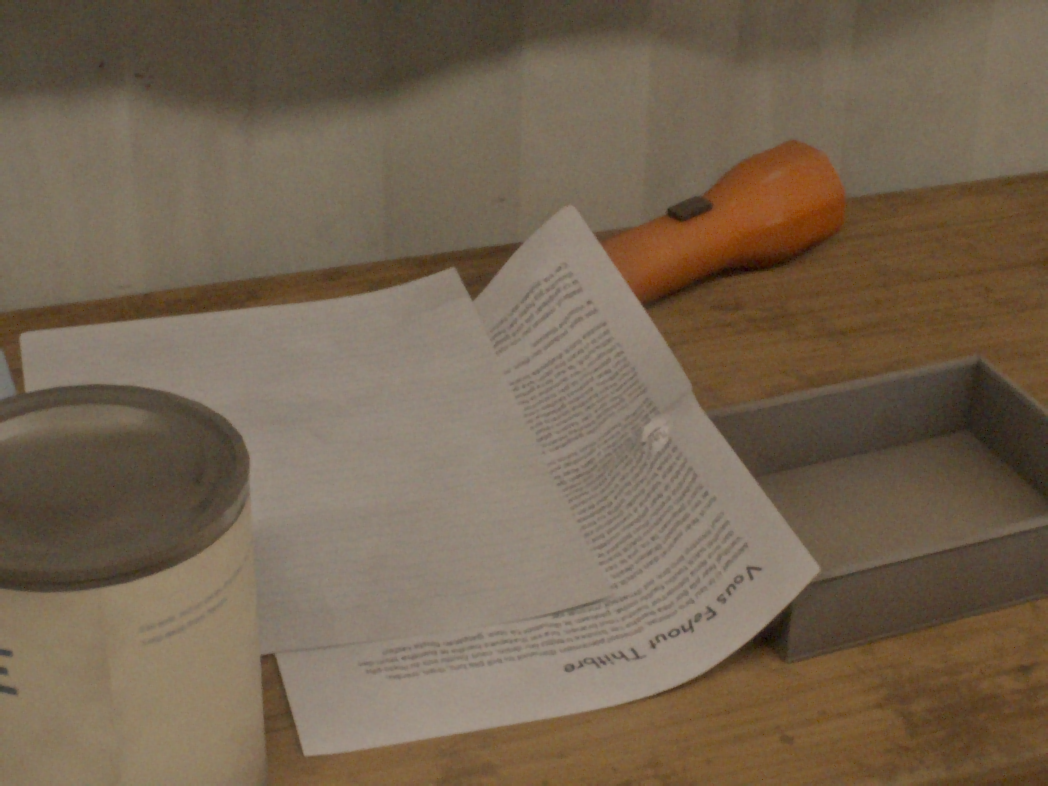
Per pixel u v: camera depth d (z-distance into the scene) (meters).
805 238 1.059
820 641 0.793
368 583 0.829
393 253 1.124
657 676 0.778
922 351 1.004
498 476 0.898
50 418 0.694
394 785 0.730
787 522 0.870
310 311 1.027
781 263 1.082
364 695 0.771
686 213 1.026
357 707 0.765
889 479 0.900
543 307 0.975
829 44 1.151
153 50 0.999
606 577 0.833
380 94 1.078
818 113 1.170
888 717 0.767
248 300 1.037
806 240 1.060
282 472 0.897
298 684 0.774
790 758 0.746
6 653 0.633
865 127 1.179
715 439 0.833
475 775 0.735
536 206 1.101
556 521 0.867
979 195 1.158
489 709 0.766
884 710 0.770
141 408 0.695
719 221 1.035
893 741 0.755
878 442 0.918
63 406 0.695
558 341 0.963
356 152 1.090
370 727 0.756
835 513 0.877
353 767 0.738
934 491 0.893
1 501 0.655
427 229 1.113
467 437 0.924
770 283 1.063
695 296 1.049
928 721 0.765
